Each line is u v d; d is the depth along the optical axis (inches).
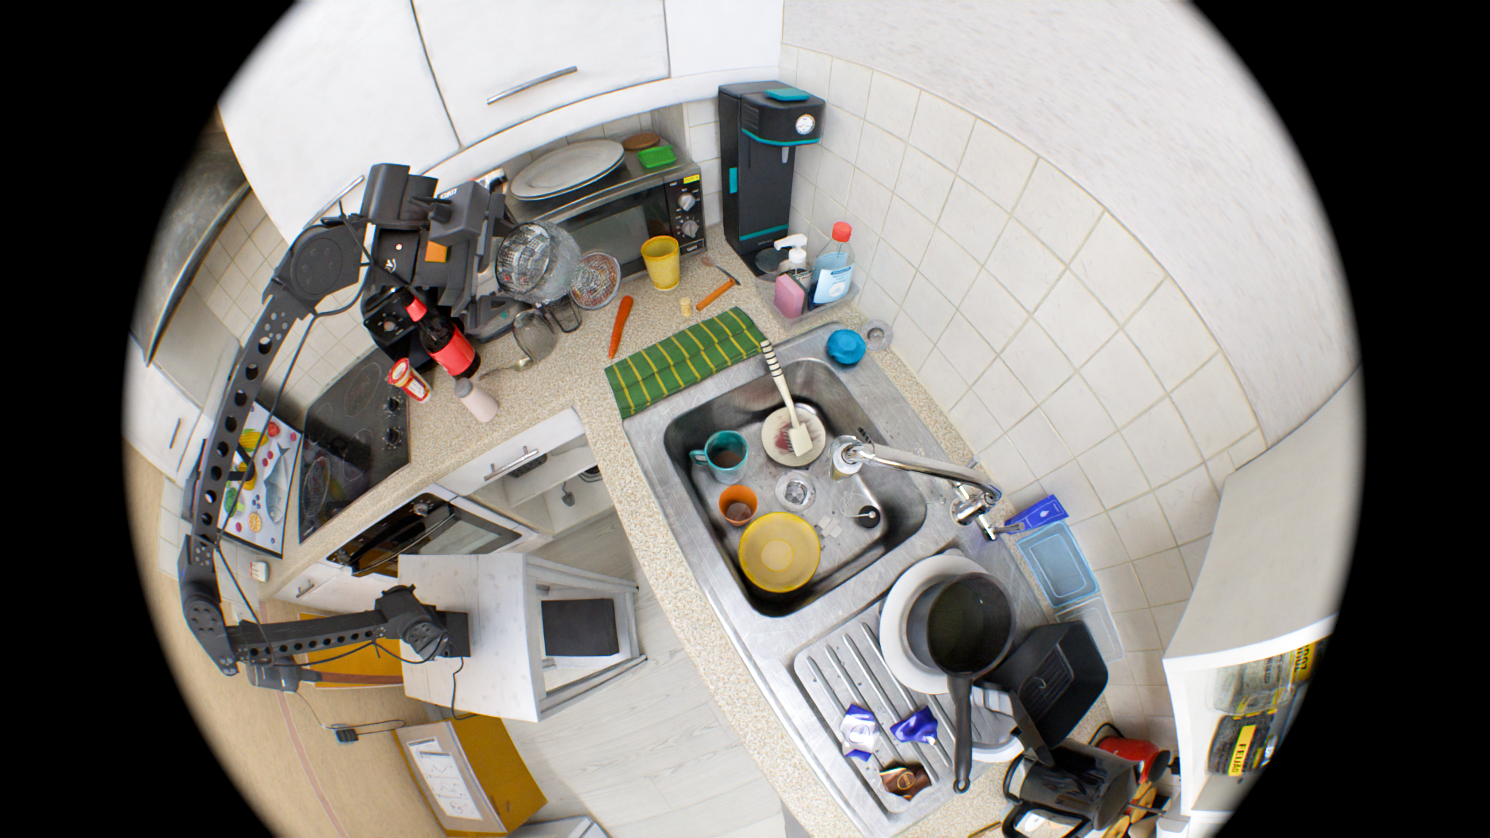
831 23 15.18
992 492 18.84
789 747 17.80
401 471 25.10
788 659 20.31
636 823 36.74
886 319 29.18
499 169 26.92
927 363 27.09
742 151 24.32
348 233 6.54
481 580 23.09
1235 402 6.35
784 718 18.57
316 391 28.73
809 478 31.36
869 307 30.43
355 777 14.96
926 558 22.16
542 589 47.46
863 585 22.17
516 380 28.87
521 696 19.59
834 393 30.08
